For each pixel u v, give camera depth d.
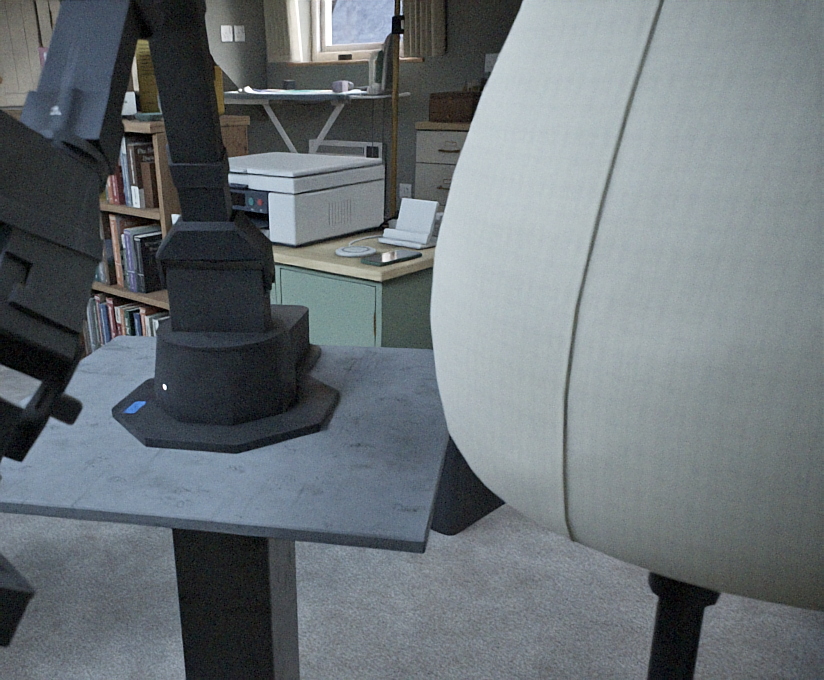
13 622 0.361
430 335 2.179
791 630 1.714
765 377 0.326
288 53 5.417
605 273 0.358
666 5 0.339
